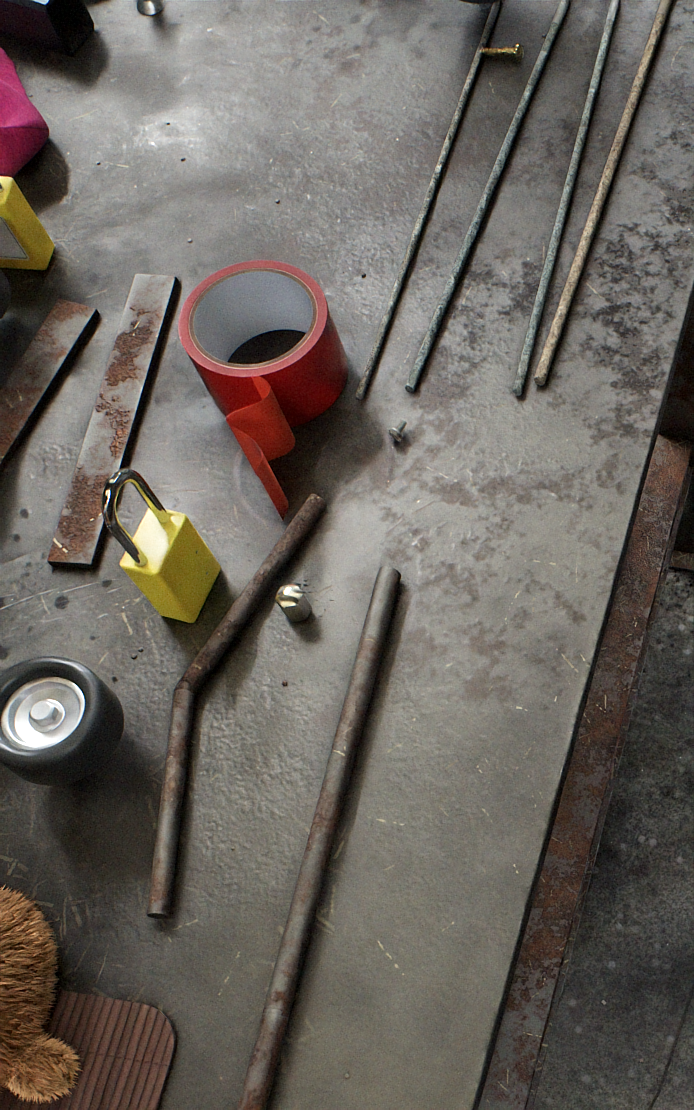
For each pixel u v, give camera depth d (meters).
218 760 0.559
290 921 0.520
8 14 0.701
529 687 0.570
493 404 0.627
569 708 0.566
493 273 0.657
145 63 0.714
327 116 0.698
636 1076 1.305
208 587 0.586
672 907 1.370
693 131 0.691
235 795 0.553
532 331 0.636
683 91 0.702
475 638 0.580
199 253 0.664
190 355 0.588
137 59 0.715
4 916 0.487
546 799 0.551
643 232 0.666
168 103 0.703
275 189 0.679
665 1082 1.306
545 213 0.671
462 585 0.590
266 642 0.580
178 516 0.551
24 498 0.610
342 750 0.547
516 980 1.104
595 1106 1.295
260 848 0.544
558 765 0.556
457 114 0.692
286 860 0.542
